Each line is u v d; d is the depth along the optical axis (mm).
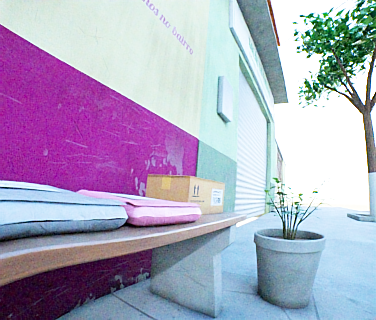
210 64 1788
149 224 388
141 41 986
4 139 470
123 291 793
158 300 762
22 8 509
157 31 1103
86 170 720
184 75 1374
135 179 955
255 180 3784
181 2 1347
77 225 240
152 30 1062
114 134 849
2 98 467
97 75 759
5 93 473
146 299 756
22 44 506
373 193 3139
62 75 622
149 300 751
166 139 1184
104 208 291
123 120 895
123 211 327
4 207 165
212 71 1822
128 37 902
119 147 873
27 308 501
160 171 1128
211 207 800
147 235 322
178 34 1308
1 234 162
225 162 2007
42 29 551
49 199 215
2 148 466
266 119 5093
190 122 1434
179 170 1297
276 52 3847
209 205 787
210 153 1697
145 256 980
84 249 215
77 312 598
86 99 719
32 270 162
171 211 437
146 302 731
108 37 794
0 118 463
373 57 3076
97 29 739
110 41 806
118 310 643
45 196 219
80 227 246
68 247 197
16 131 496
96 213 273
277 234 1081
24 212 180
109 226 296
